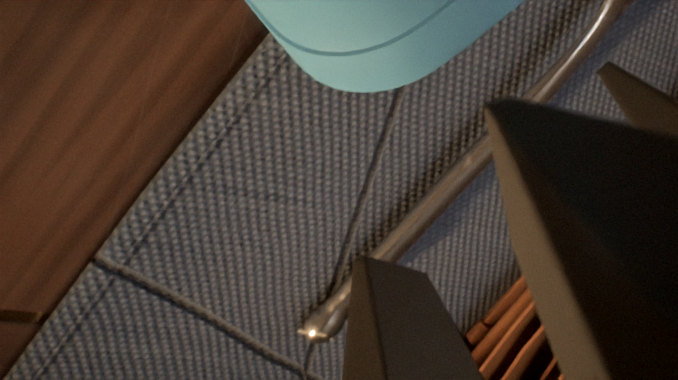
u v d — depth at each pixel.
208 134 0.298
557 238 0.064
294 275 0.355
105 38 0.266
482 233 0.397
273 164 0.319
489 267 0.413
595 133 0.067
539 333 0.418
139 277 0.318
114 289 0.316
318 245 0.352
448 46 0.213
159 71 0.281
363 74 0.215
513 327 0.415
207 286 0.336
